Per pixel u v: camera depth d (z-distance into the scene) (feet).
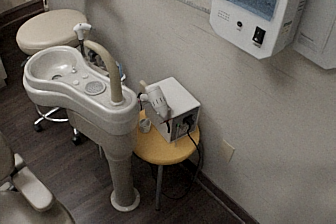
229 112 3.616
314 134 2.665
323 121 2.503
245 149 3.700
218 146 4.170
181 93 3.769
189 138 3.975
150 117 4.067
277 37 1.943
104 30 5.307
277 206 3.677
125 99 2.974
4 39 8.489
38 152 5.365
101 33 5.474
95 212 4.577
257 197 3.968
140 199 4.818
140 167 5.293
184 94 3.758
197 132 4.061
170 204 4.780
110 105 2.901
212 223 4.549
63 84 3.050
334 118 2.377
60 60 3.670
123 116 2.840
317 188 2.922
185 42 3.635
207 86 3.720
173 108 3.561
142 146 3.834
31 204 2.748
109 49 5.526
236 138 3.747
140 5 3.998
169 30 3.770
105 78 3.152
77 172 5.118
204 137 4.355
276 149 3.227
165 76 4.404
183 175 5.216
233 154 3.965
